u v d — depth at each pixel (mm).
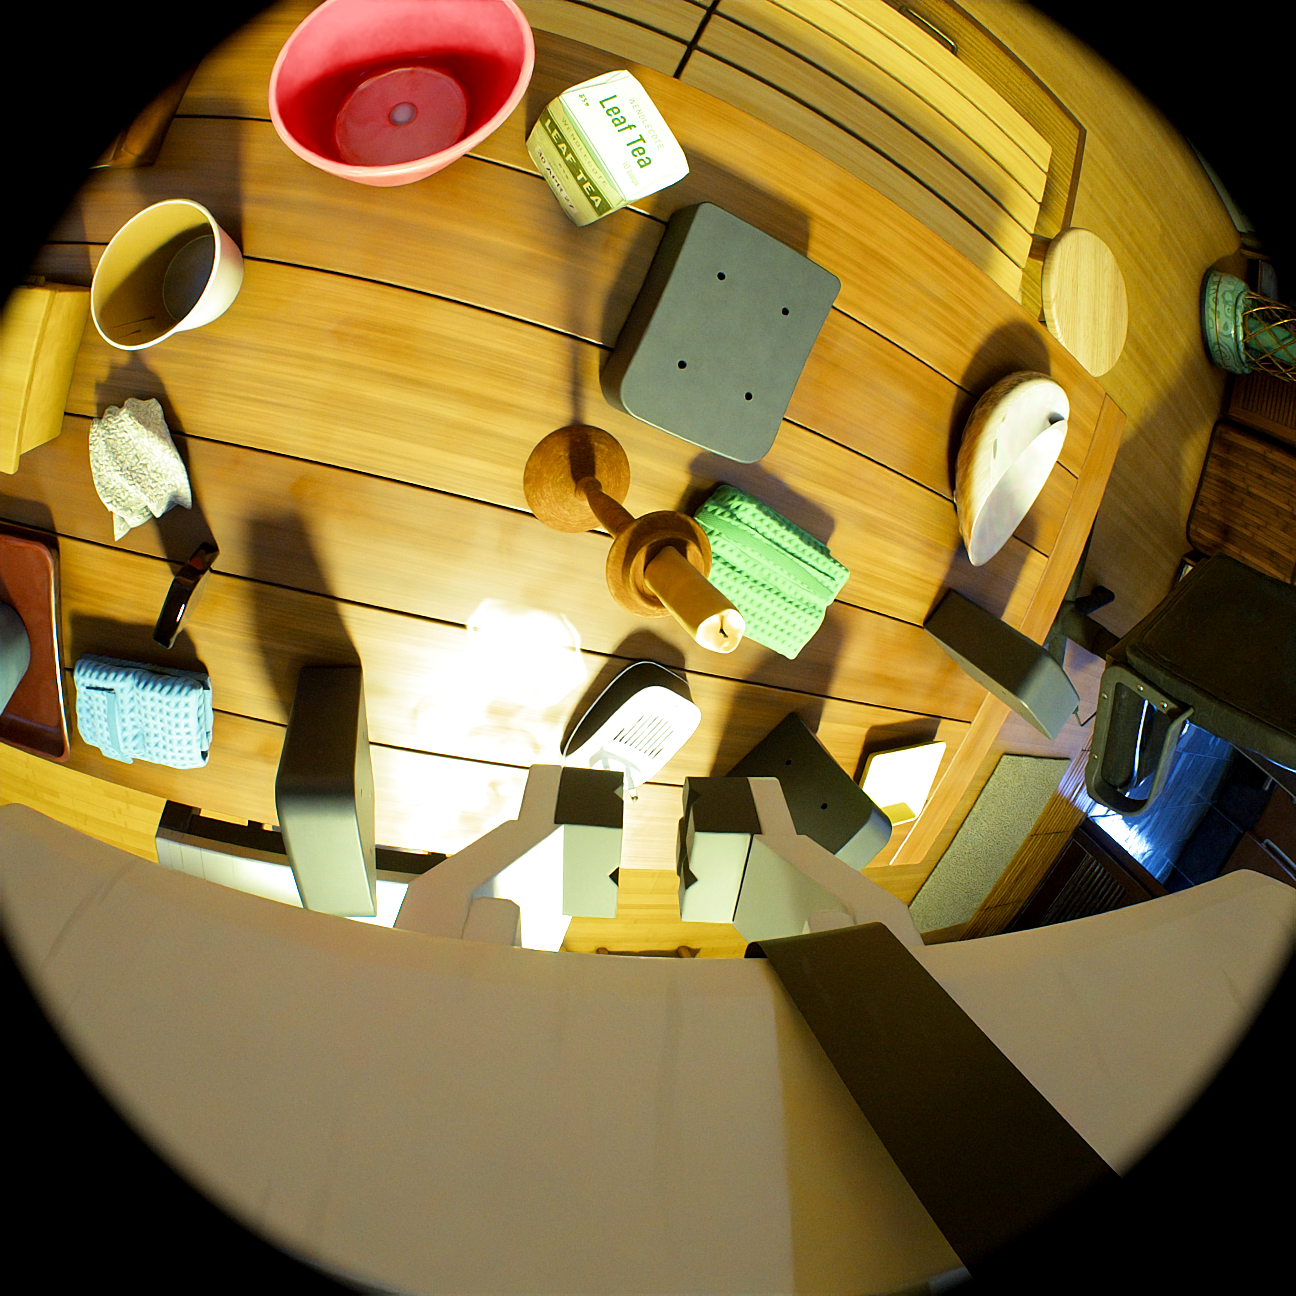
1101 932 56
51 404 212
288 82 156
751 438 340
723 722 466
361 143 235
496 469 344
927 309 382
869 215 342
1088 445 485
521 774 429
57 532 256
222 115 199
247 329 264
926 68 552
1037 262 1203
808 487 410
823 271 311
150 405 245
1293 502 1373
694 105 283
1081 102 1022
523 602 381
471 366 316
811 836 405
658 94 275
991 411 392
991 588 507
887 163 607
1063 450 476
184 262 228
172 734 301
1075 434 474
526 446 344
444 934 64
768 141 304
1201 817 3784
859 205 337
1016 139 628
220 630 322
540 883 85
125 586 288
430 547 349
